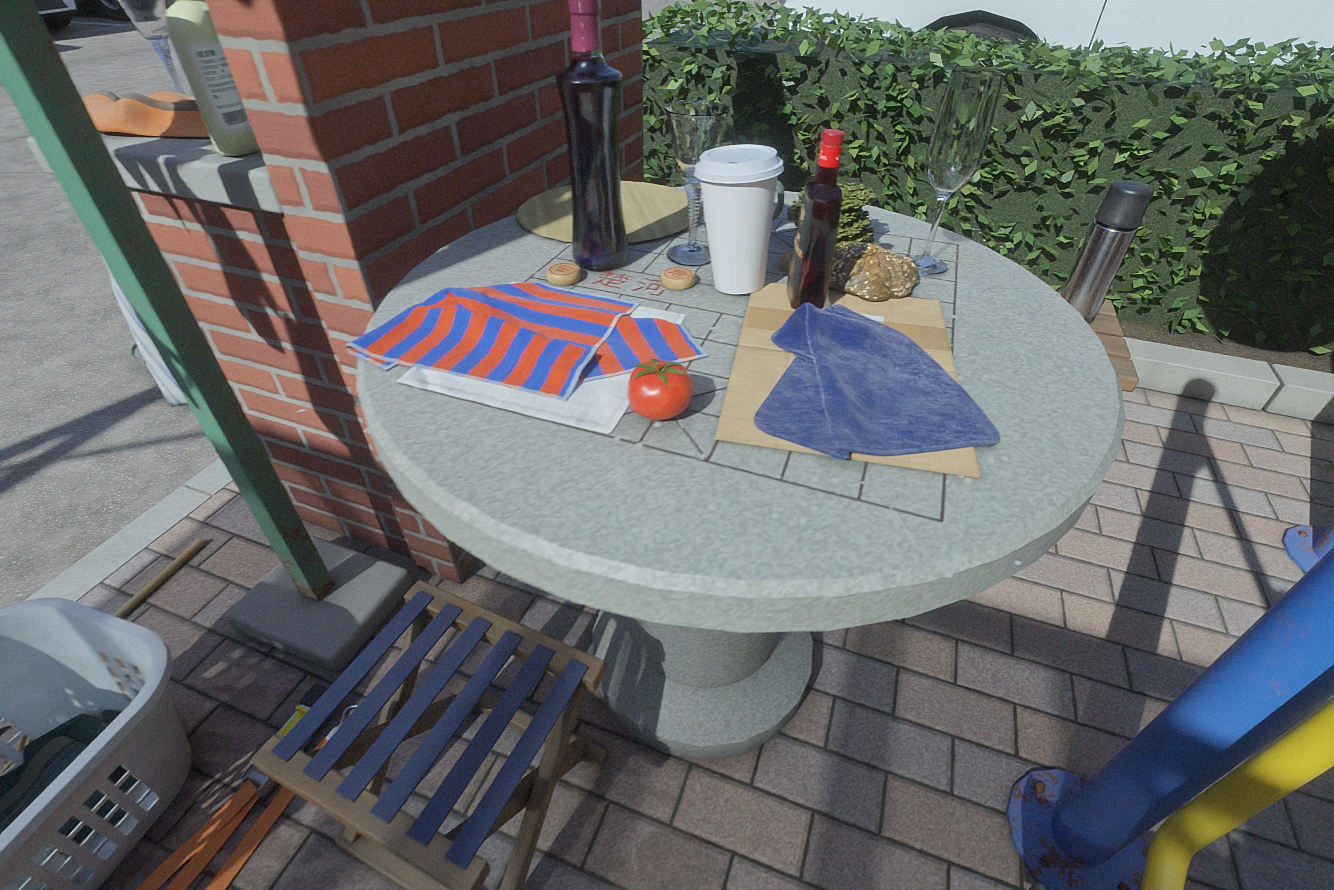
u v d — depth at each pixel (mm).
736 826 956
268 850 924
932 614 1250
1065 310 710
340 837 919
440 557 1252
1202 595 1288
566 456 513
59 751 996
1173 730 719
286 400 1145
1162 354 1811
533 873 907
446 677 825
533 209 920
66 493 1483
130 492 1488
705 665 981
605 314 667
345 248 835
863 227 795
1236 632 1221
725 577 422
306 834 941
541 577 462
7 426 1673
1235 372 1744
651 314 690
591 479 493
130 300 801
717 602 426
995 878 906
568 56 1201
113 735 803
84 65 5592
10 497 1471
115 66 5550
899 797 989
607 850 930
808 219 626
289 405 1151
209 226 934
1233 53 1893
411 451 516
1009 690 1128
